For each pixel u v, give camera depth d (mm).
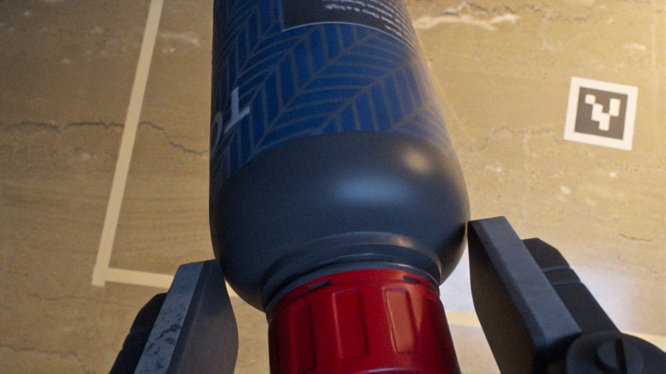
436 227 103
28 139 566
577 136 547
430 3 575
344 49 114
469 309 524
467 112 555
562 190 539
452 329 522
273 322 99
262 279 105
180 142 560
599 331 80
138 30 582
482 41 567
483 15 571
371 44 118
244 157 105
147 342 87
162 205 550
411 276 98
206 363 94
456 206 106
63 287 540
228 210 104
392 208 97
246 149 105
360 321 89
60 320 535
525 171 543
